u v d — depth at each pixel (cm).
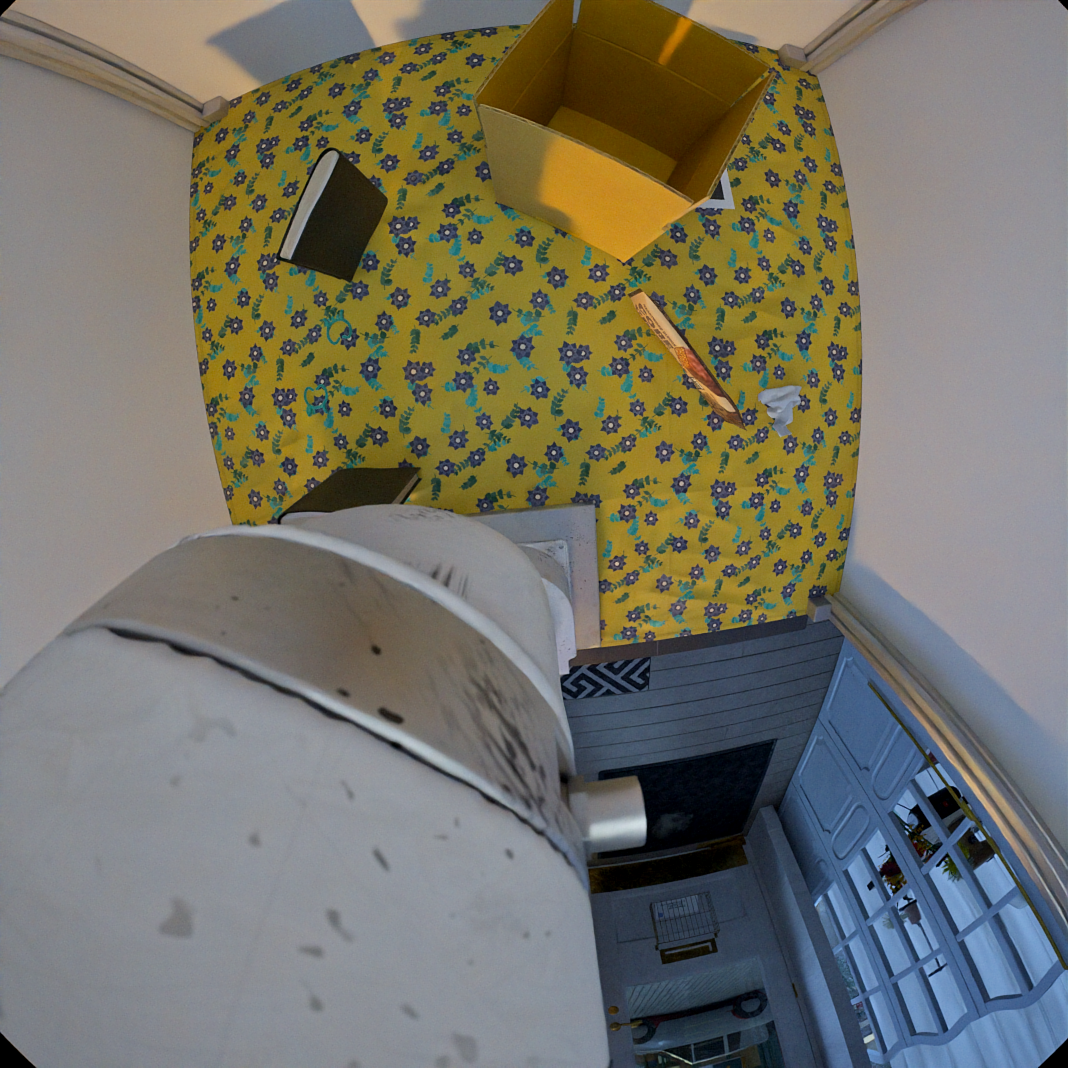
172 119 28.8
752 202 42.5
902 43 17.1
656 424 52.5
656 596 60.6
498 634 5.2
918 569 43.0
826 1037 74.0
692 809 190.9
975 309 27.4
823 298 46.6
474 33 33.4
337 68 34.0
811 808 164.1
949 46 11.9
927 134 22.8
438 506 55.4
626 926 170.2
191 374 46.0
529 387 50.8
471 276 46.1
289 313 46.3
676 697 162.5
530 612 7.8
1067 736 17.3
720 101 26.1
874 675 134.0
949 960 50.4
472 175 41.6
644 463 54.2
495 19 31.4
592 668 155.1
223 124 34.9
